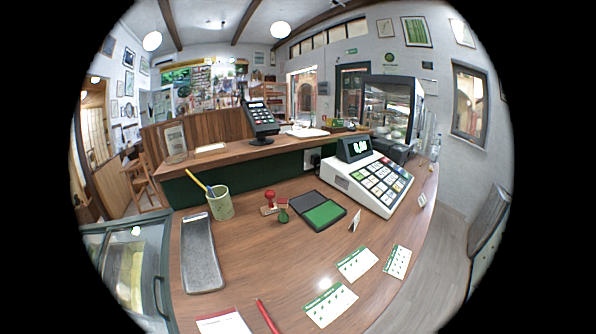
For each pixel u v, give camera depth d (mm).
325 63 2767
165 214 371
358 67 2150
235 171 410
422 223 261
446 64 712
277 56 4363
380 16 1181
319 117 3480
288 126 1772
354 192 395
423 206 322
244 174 430
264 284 183
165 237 284
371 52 1754
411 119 522
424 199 317
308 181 522
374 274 180
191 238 250
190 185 341
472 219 638
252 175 447
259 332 93
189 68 2925
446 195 1184
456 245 582
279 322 115
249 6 1552
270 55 4212
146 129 846
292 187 486
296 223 333
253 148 408
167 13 685
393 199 336
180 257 184
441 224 984
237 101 4222
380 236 265
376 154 573
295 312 133
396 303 449
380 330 282
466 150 821
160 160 1032
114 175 917
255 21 2294
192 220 305
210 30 2187
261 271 209
